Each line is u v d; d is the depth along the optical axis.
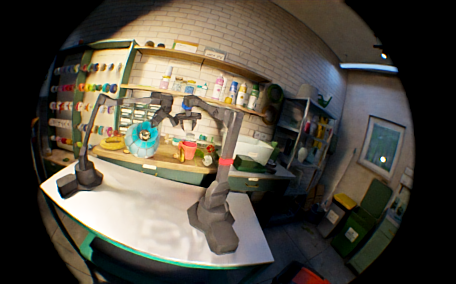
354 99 1.579
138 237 0.343
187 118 0.744
